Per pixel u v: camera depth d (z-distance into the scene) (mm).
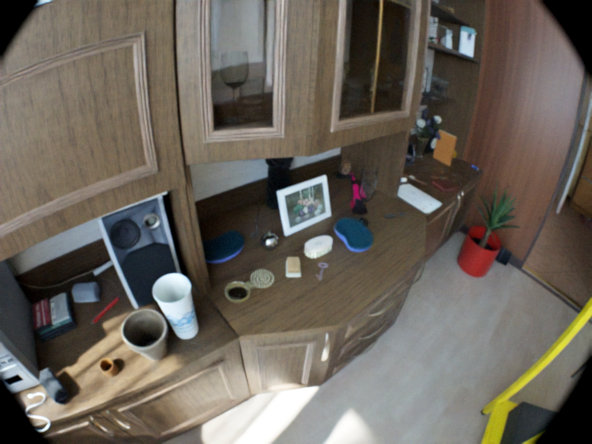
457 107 1605
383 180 1269
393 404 966
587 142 2070
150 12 365
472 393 946
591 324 1065
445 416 882
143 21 367
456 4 1264
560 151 1138
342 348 867
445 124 1726
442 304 1396
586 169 2056
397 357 1155
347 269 901
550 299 1326
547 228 2002
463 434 791
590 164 1987
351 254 958
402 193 1287
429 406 935
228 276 860
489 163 1594
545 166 1258
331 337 768
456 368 1070
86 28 308
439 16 1274
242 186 1128
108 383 524
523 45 1077
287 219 1010
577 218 2188
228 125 673
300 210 1042
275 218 1110
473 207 1796
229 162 1051
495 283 1496
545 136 1197
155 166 519
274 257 937
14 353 388
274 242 930
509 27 1093
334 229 1066
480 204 1743
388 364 1129
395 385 1040
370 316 882
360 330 900
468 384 989
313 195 1065
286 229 1016
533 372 630
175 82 468
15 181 332
